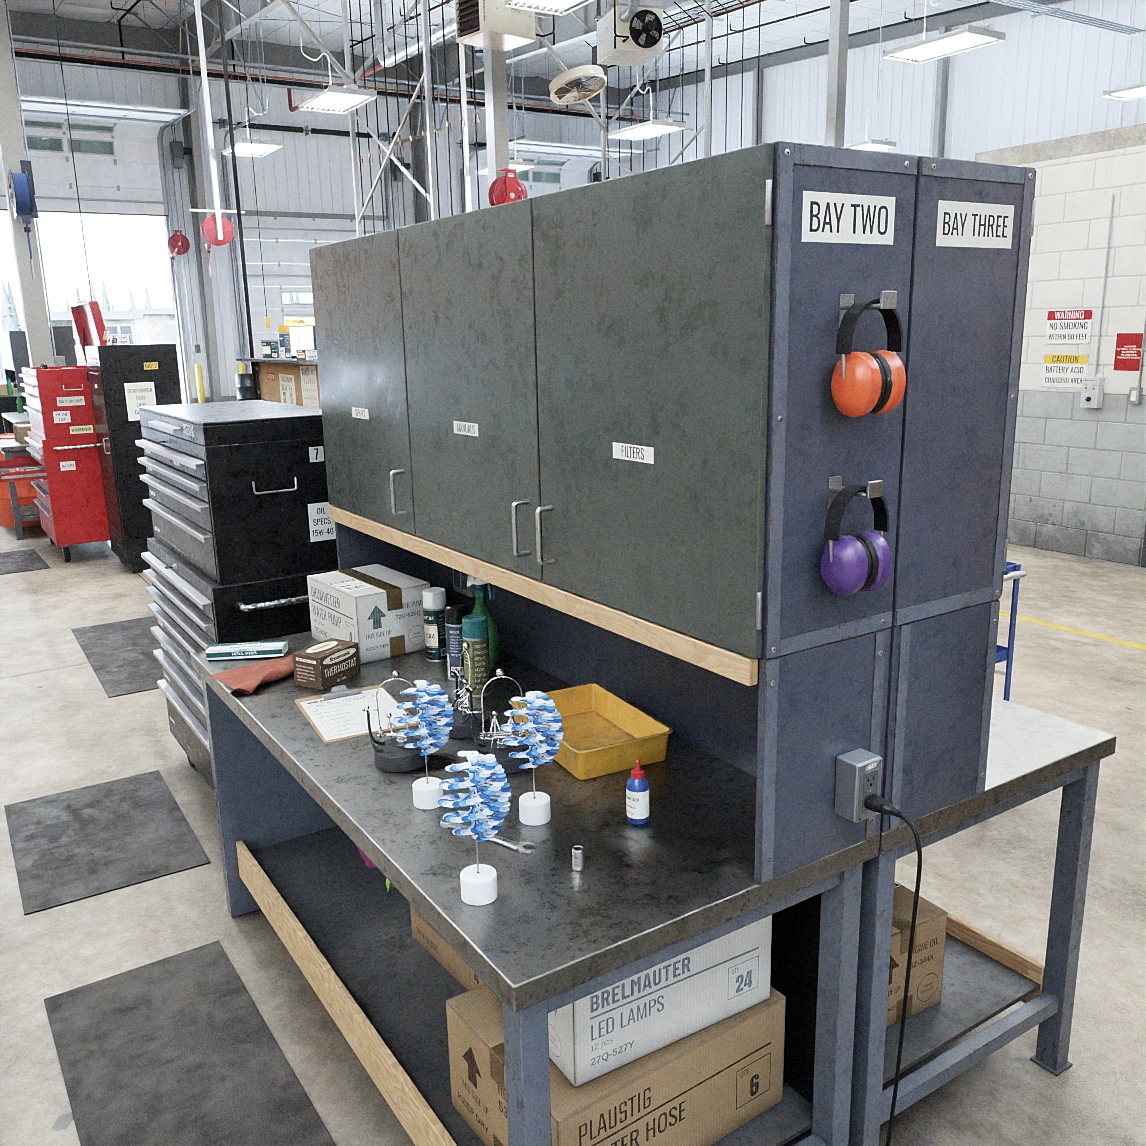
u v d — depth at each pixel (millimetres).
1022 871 3341
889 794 1846
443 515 2479
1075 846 2313
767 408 1515
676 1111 1902
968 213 1668
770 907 1769
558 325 1930
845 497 1553
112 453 7644
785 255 1467
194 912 3222
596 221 1780
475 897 1651
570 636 2636
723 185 1504
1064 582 6951
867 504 1667
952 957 2550
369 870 3032
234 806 3115
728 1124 2000
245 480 3282
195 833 3736
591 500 1923
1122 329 7198
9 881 3435
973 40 12077
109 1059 2566
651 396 1722
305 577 3437
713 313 1563
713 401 1592
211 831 3748
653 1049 1883
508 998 1467
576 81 16484
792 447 1550
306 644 3075
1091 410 7471
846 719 1740
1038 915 3093
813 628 1651
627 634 1884
